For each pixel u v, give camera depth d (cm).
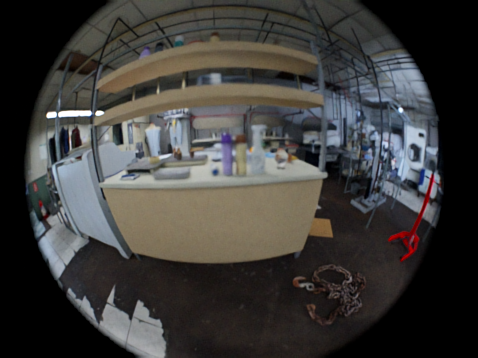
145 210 76.4
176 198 75.2
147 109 64.7
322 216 161.0
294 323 39.3
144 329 24.0
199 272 95.0
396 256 38.4
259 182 73.5
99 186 66.6
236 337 34.9
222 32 125.5
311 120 280.3
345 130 279.2
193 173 85.3
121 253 86.4
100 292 33.5
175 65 63.6
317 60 55.7
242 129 363.6
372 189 135.6
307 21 69.7
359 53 81.7
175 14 62.3
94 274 47.6
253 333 37.6
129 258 91.6
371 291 29.3
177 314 49.5
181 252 88.9
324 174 75.7
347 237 108.6
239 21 100.1
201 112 342.2
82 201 71.6
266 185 76.8
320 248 107.6
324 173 75.6
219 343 29.2
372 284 35.3
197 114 342.9
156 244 85.7
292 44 143.5
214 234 84.5
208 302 65.4
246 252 92.1
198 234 83.8
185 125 297.7
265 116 283.7
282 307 56.5
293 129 372.0
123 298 43.8
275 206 81.4
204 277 90.0
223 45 52.2
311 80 315.5
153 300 55.8
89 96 165.6
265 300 65.8
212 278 89.5
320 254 99.8
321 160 76.1
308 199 82.4
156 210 76.8
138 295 54.8
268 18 88.0
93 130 56.5
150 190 72.7
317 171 79.7
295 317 44.4
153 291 64.9
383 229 88.9
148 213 77.2
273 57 60.6
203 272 95.4
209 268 100.5
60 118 108.2
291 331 32.9
